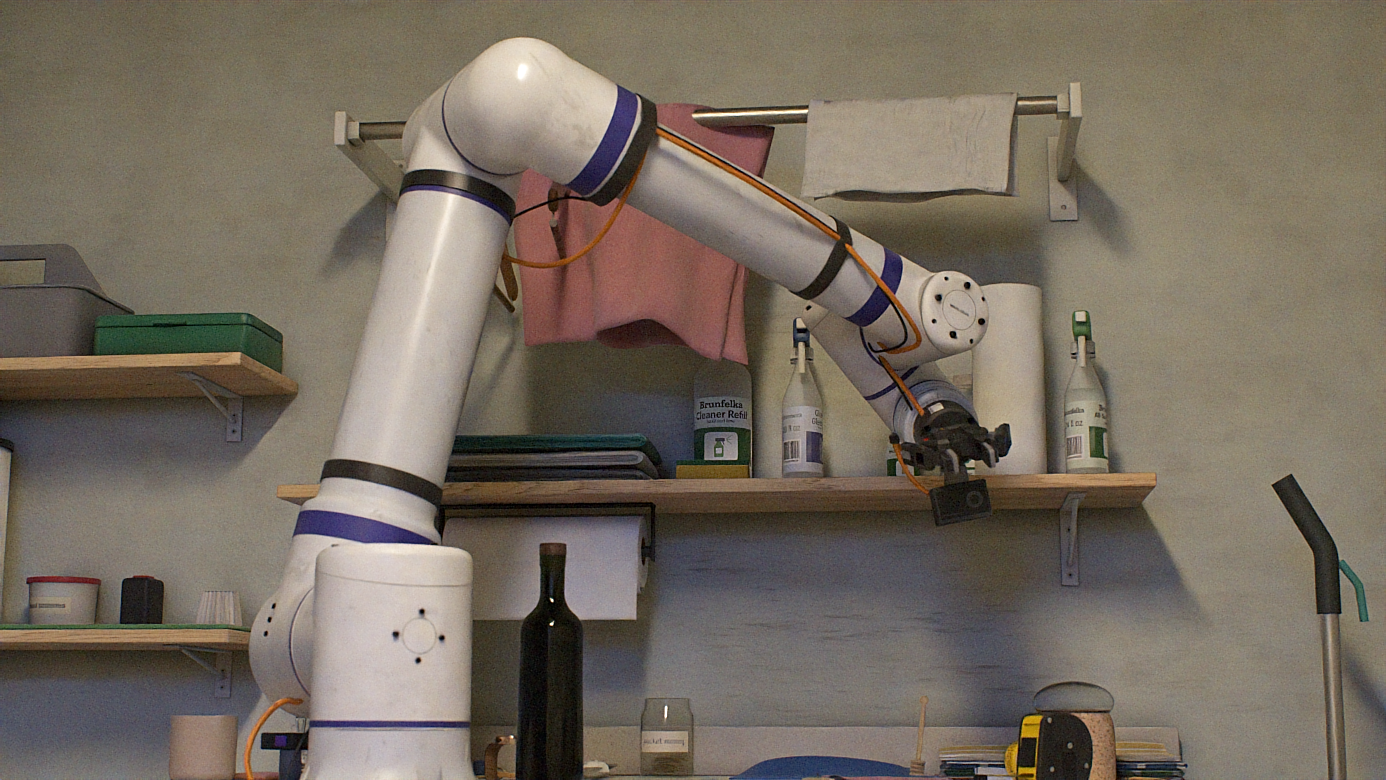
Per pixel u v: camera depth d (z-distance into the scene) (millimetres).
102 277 3019
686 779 2541
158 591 2858
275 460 2928
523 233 2618
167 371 2750
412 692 1825
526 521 2698
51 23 3110
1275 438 2737
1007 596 2747
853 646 2763
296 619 1946
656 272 2527
